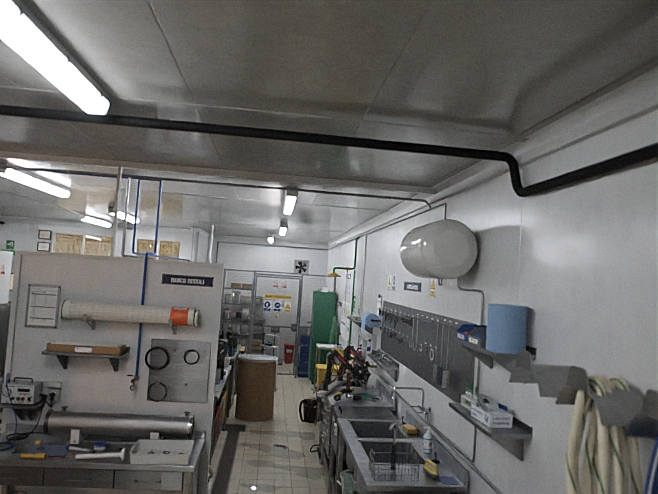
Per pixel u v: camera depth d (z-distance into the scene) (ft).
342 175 13.383
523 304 8.996
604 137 7.039
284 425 23.938
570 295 7.590
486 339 8.794
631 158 6.135
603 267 6.868
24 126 10.395
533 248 8.788
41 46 5.817
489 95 7.054
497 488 9.375
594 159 7.234
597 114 7.172
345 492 11.327
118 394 12.883
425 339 14.301
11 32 5.348
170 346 13.027
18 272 12.680
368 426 15.109
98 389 12.835
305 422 24.653
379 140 8.874
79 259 12.926
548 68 6.051
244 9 5.156
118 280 13.009
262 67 6.613
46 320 12.744
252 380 24.066
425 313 14.477
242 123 9.218
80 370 12.807
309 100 7.761
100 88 7.698
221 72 6.870
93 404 12.805
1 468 10.784
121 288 13.008
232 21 5.425
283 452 20.315
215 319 13.233
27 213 32.061
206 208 22.926
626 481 5.646
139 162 13.391
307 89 7.302
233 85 7.332
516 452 8.644
